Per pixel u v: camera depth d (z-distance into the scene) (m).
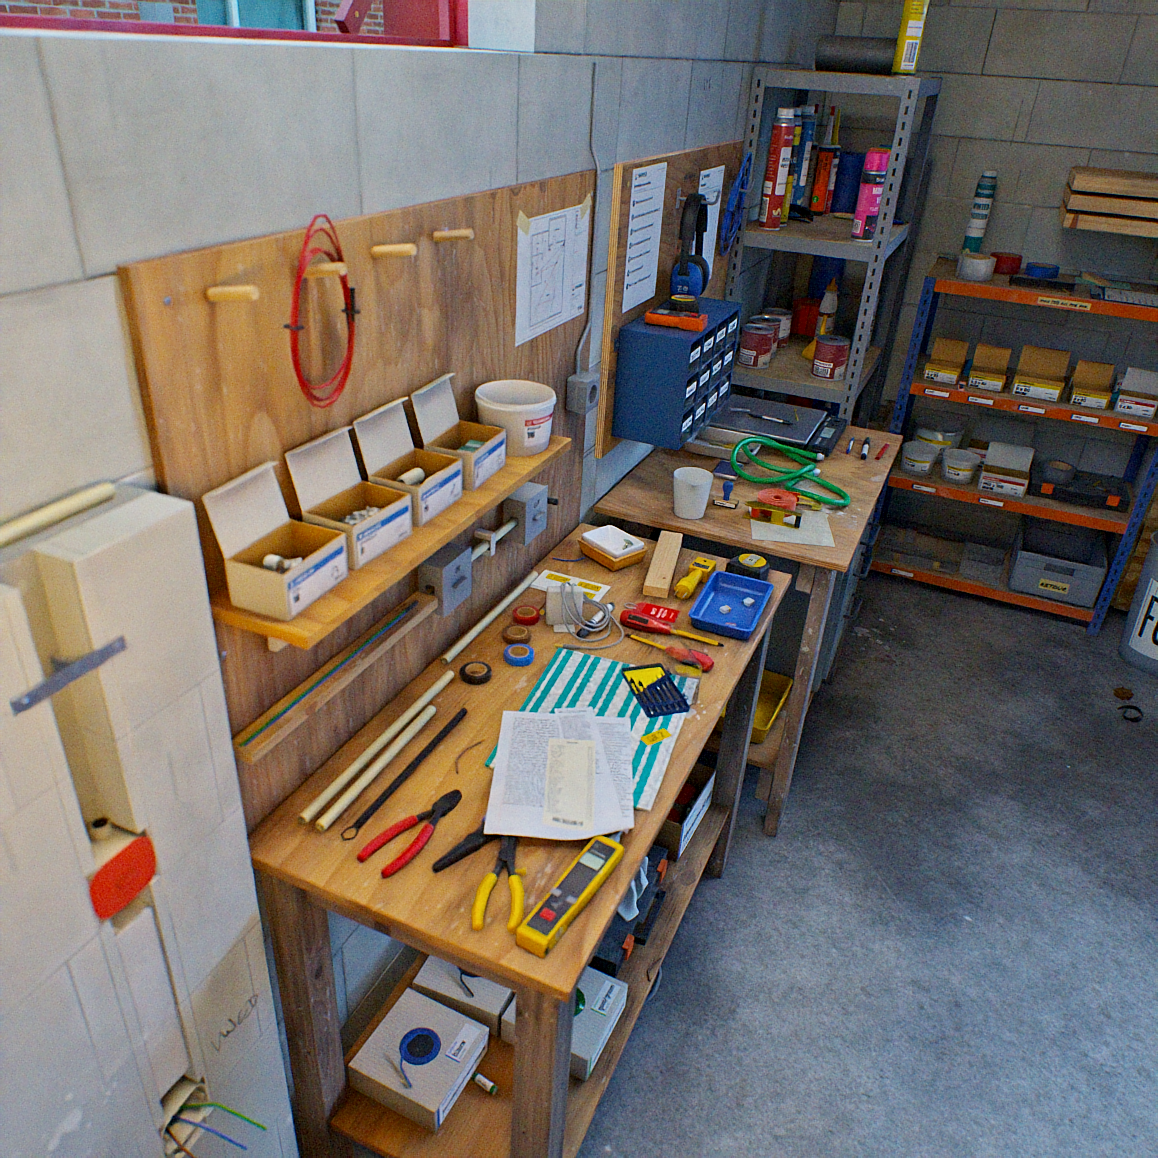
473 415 1.604
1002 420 3.725
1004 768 2.857
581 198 1.781
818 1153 1.821
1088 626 3.623
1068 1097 1.949
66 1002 0.952
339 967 1.695
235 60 0.978
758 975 2.166
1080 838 2.613
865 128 3.532
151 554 0.908
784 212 2.917
